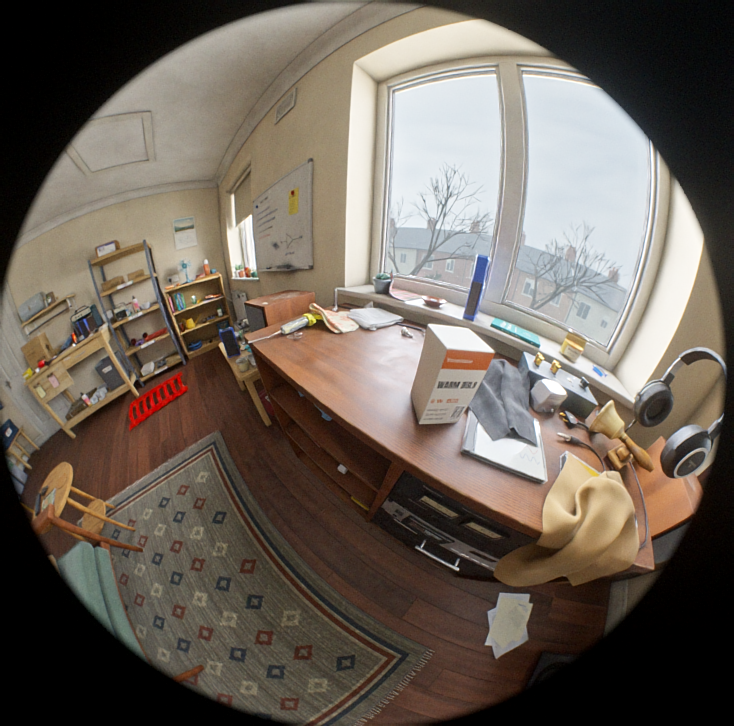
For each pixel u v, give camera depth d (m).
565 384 0.240
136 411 0.977
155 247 1.058
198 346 1.873
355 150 0.419
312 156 0.490
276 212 0.800
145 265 1.049
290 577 0.426
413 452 0.200
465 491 0.152
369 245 0.755
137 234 0.789
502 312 0.531
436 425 0.235
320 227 0.683
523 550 0.110
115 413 0.854
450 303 0.637
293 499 0.767
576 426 0.196
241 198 1.186
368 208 0.636
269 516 0.665
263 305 0.561
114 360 0.829
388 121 0.354
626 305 0.180
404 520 0.350
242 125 0.466
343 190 0.520
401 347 0.425
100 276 0.593
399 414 0.253
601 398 0.243
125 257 0.787
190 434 0.972
